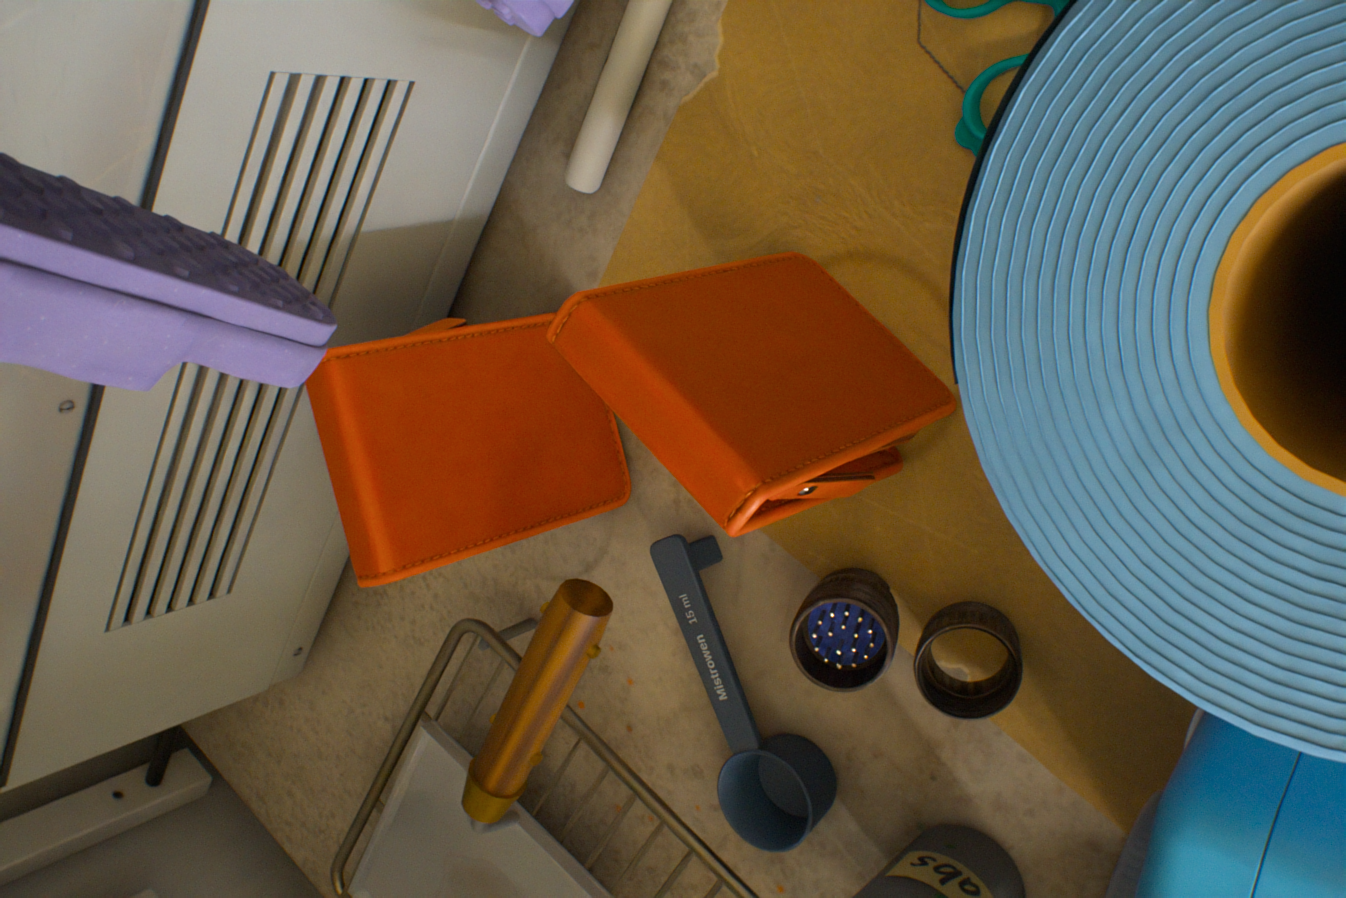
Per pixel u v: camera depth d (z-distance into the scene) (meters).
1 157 0.126
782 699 0.443
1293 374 0.187
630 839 0.497
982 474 0.384
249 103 0.348
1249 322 0.173
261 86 0.348
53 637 0.432
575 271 0.462
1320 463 0.160
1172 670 0.171
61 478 0.387
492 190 0.454
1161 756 0.367
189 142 0.342
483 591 0.519
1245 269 0.166
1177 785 0.245
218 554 0.473
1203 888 0.238
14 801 0.615
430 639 0.543
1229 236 0.157
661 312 0.333
